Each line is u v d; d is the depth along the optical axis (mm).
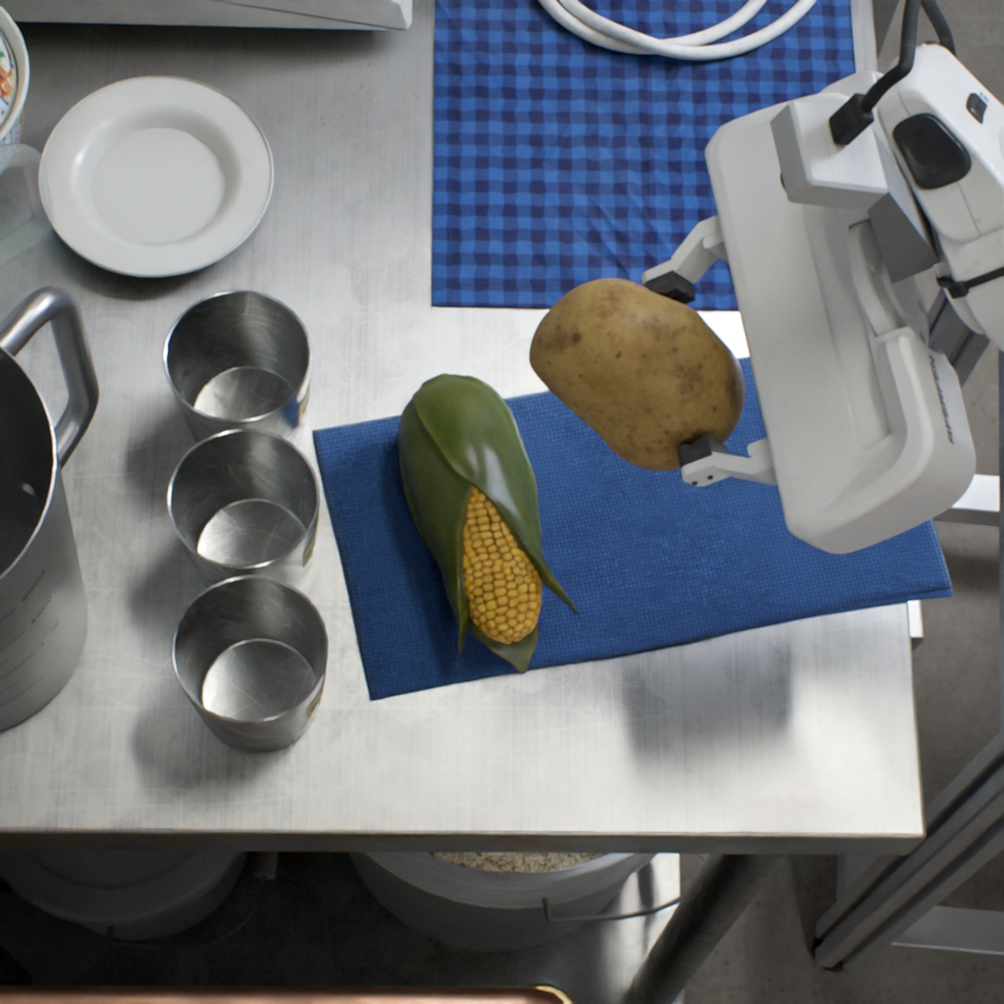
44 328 1117
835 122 777
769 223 921
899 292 893
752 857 1204
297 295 1131
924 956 1898
